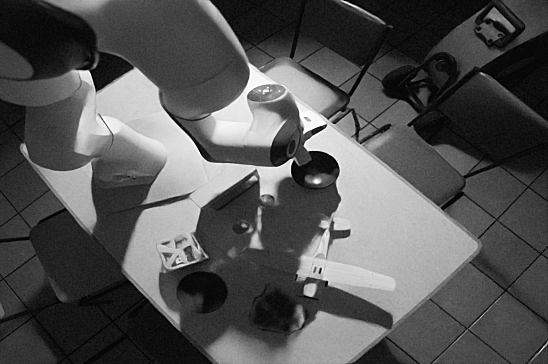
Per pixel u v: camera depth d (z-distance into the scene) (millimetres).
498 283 1390
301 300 719
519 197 1506
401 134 1150
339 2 896
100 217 790
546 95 1670
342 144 827
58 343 1370
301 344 689
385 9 1877
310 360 678
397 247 747
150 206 795
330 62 1764
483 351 1307
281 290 727
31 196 1588
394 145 1138
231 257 753
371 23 884
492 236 1455
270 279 736
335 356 679
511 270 1404
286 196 792
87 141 474
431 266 730
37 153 427
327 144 829
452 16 1850
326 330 697
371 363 1311
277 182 803
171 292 732
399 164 1118
